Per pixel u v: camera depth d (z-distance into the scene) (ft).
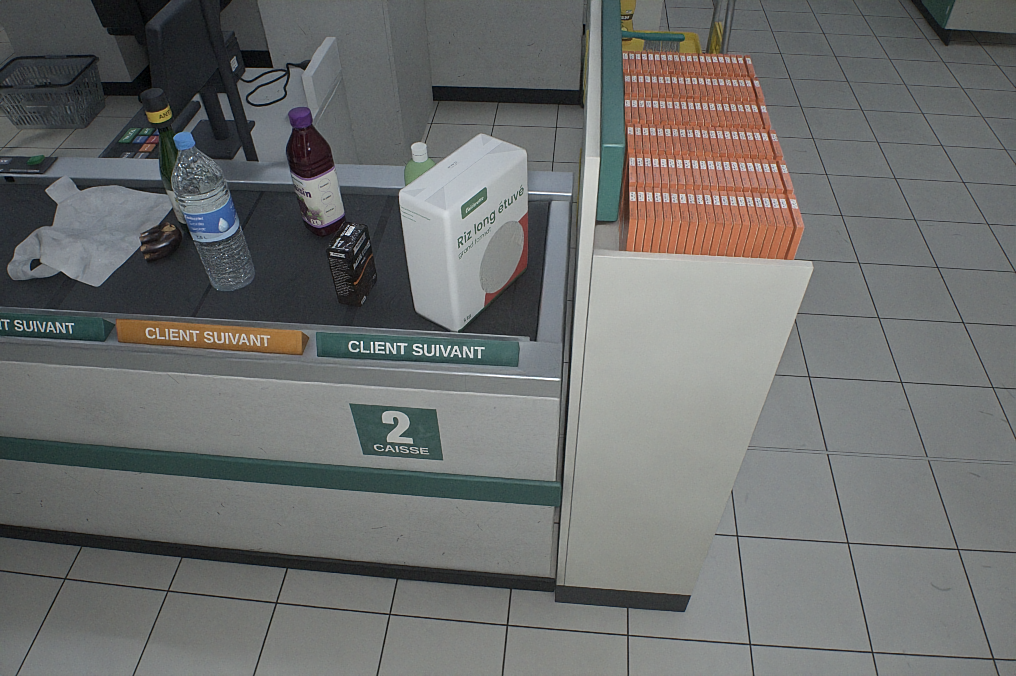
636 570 5.577
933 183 10.232
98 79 11.924
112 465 5.093
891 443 7.159
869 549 6.378
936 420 7.340
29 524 6.053
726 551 6.408
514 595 6.173
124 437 4.896
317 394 4.331
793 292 3.454
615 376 4.006
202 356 4.197
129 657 5.836
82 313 4.424
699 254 3.477
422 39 10.823
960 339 8.116
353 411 4.413
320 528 5.524
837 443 7.177
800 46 13.321
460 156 4.089
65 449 5.007
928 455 7.048
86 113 12.112
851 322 8.335
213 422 4.654
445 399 4.244
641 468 4.603
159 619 6.060
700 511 4.896
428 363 4.124
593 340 3.822
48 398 4.659
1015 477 6.843
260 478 5.001
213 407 4.535
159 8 10.413
